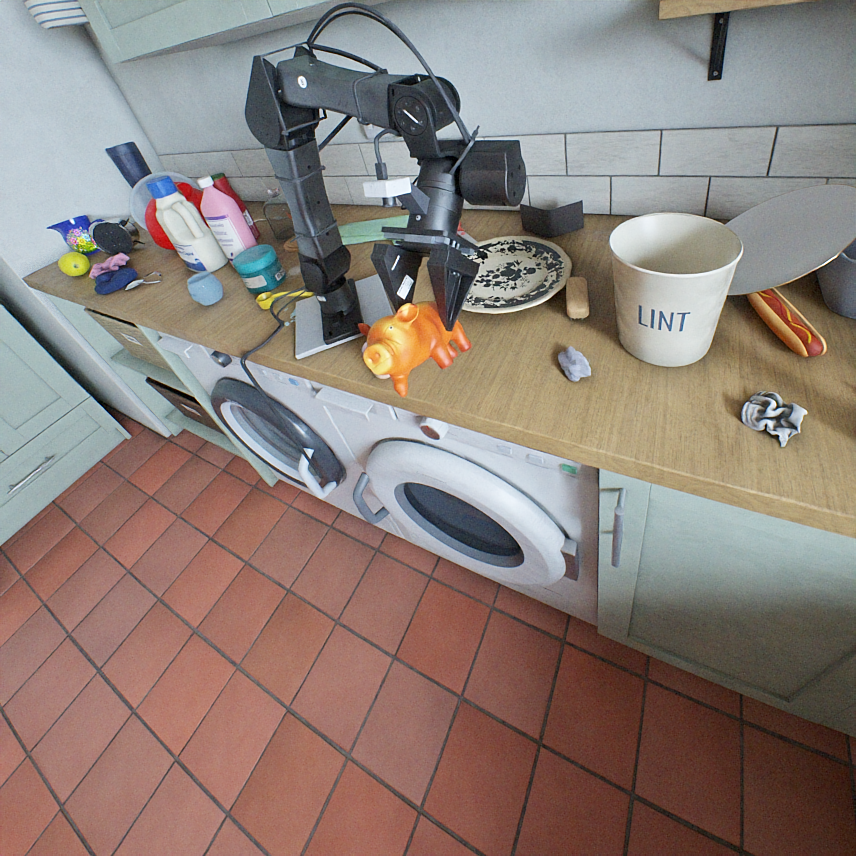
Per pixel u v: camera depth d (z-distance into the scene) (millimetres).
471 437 681
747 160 778
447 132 1029
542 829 743
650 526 577
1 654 1129
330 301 750
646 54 759
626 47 766
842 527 388
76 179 1418
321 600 1157
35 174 1316
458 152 455
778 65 685
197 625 1143
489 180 445
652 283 490
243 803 827
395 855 740
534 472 672
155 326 929
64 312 1393
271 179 1408
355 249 1040
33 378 1483
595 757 816
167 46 836
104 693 1026
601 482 550
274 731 927
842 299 570
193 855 765
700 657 783
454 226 486
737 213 840
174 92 1380
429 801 798
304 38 1046
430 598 1121
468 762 840
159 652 1095
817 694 659
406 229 471
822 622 541
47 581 1306
